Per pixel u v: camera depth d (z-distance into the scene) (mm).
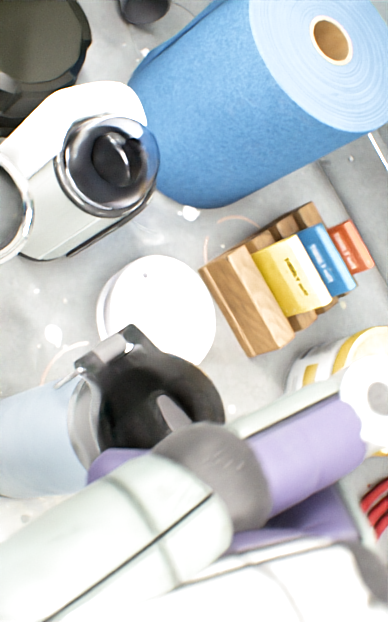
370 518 874
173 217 833
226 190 801
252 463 137
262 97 671
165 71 755
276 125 687
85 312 756
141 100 787
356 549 135
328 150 730
